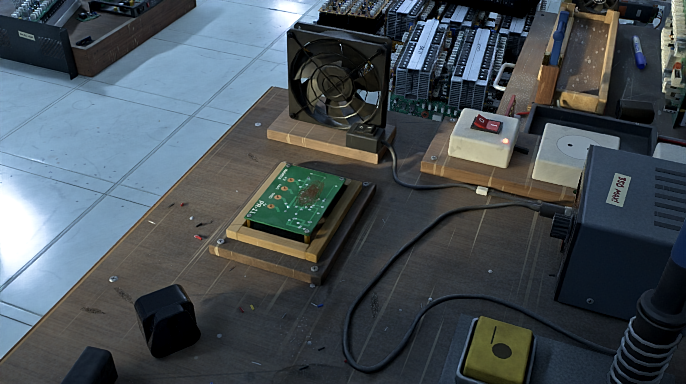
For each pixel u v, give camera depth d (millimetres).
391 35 2691
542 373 581
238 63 2758
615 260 595
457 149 808
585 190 625
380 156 834
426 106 2338
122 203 2015
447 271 684
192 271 677
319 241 682
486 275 681
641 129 1172
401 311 640
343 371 583
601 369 585
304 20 3117
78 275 1771
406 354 599
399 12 2622
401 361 593
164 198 771
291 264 670
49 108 2444
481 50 2362
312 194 726
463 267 690
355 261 694
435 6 2790
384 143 826
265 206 709
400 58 2365
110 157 2205
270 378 576
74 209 1988
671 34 1417
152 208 756
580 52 1430
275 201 716
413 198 780
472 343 577
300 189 734
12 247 1852
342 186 753
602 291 619
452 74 2320
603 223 586
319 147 851
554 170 768
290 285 664
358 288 663
